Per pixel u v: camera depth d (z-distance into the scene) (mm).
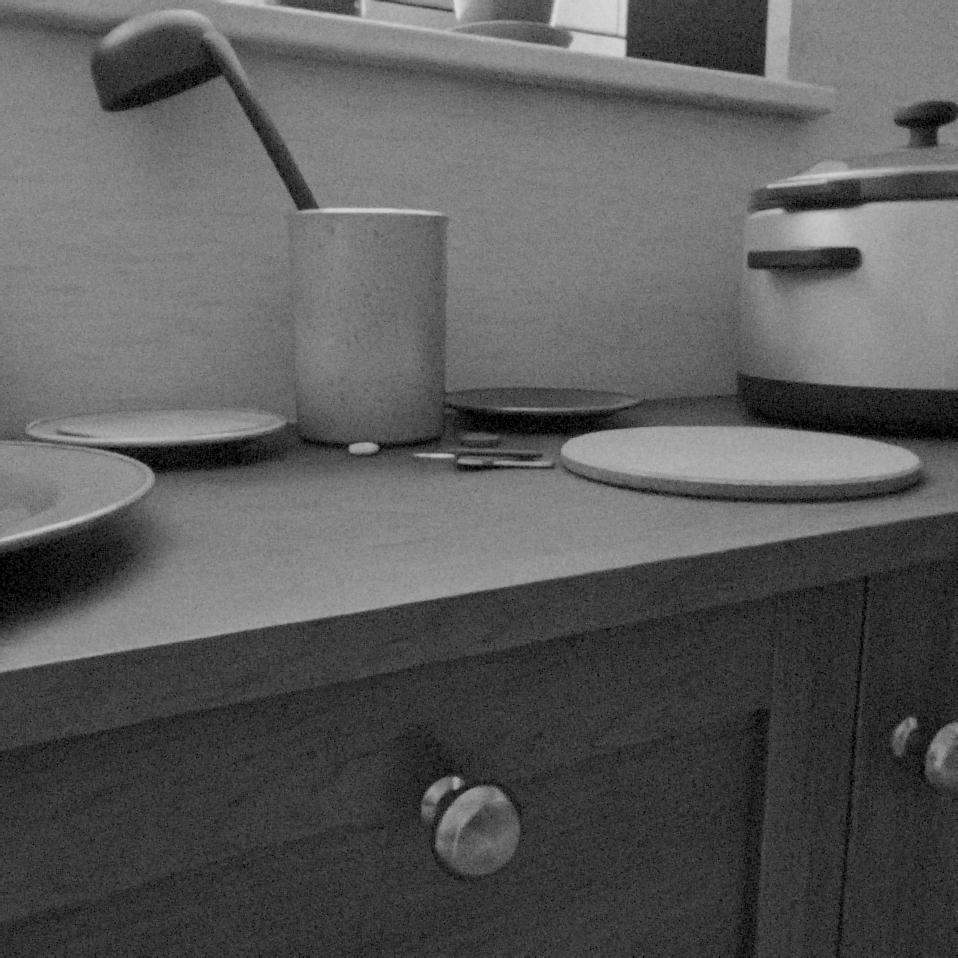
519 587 340
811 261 660
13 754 285
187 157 696
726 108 925
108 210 676
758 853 457
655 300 919
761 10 896
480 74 778
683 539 401
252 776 323
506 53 766
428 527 420
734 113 931
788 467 506
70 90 653
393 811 352
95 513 334
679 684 412
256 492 491
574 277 871
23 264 655
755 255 697
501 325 842
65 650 276
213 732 314
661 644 403
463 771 365
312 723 331
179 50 587
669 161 902
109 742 298
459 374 830
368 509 454
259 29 672
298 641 303
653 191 899
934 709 503
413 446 635
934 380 655
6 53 632
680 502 471
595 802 410
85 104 659
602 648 388
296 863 345
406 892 370
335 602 319
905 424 669
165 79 660
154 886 321
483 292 829
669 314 930
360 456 596
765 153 958
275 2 740
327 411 626
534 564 364
